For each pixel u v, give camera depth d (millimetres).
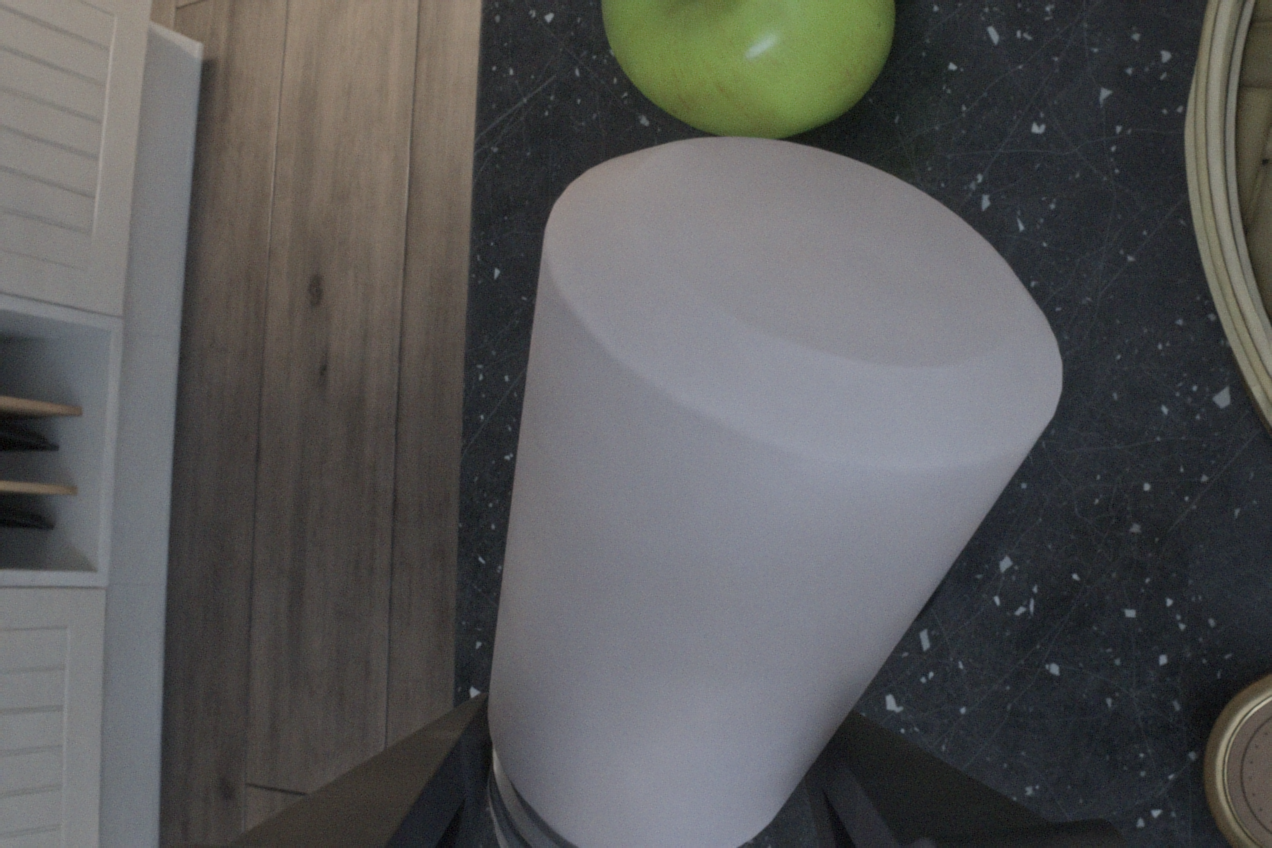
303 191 1722
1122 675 316
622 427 120
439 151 1613
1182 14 323
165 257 1792
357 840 143
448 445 1560
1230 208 289
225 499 1736
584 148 409
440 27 1634
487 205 425
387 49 1675
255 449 1717
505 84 427
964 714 334
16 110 1496
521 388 411
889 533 121
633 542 128
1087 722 319
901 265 131
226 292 1775
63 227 1560
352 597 1611
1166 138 323
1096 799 316
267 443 1707
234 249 1776
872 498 117
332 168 1700
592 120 409
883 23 335
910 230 138
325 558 1638
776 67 319
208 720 1715
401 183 1638
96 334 1643
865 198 141
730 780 152
